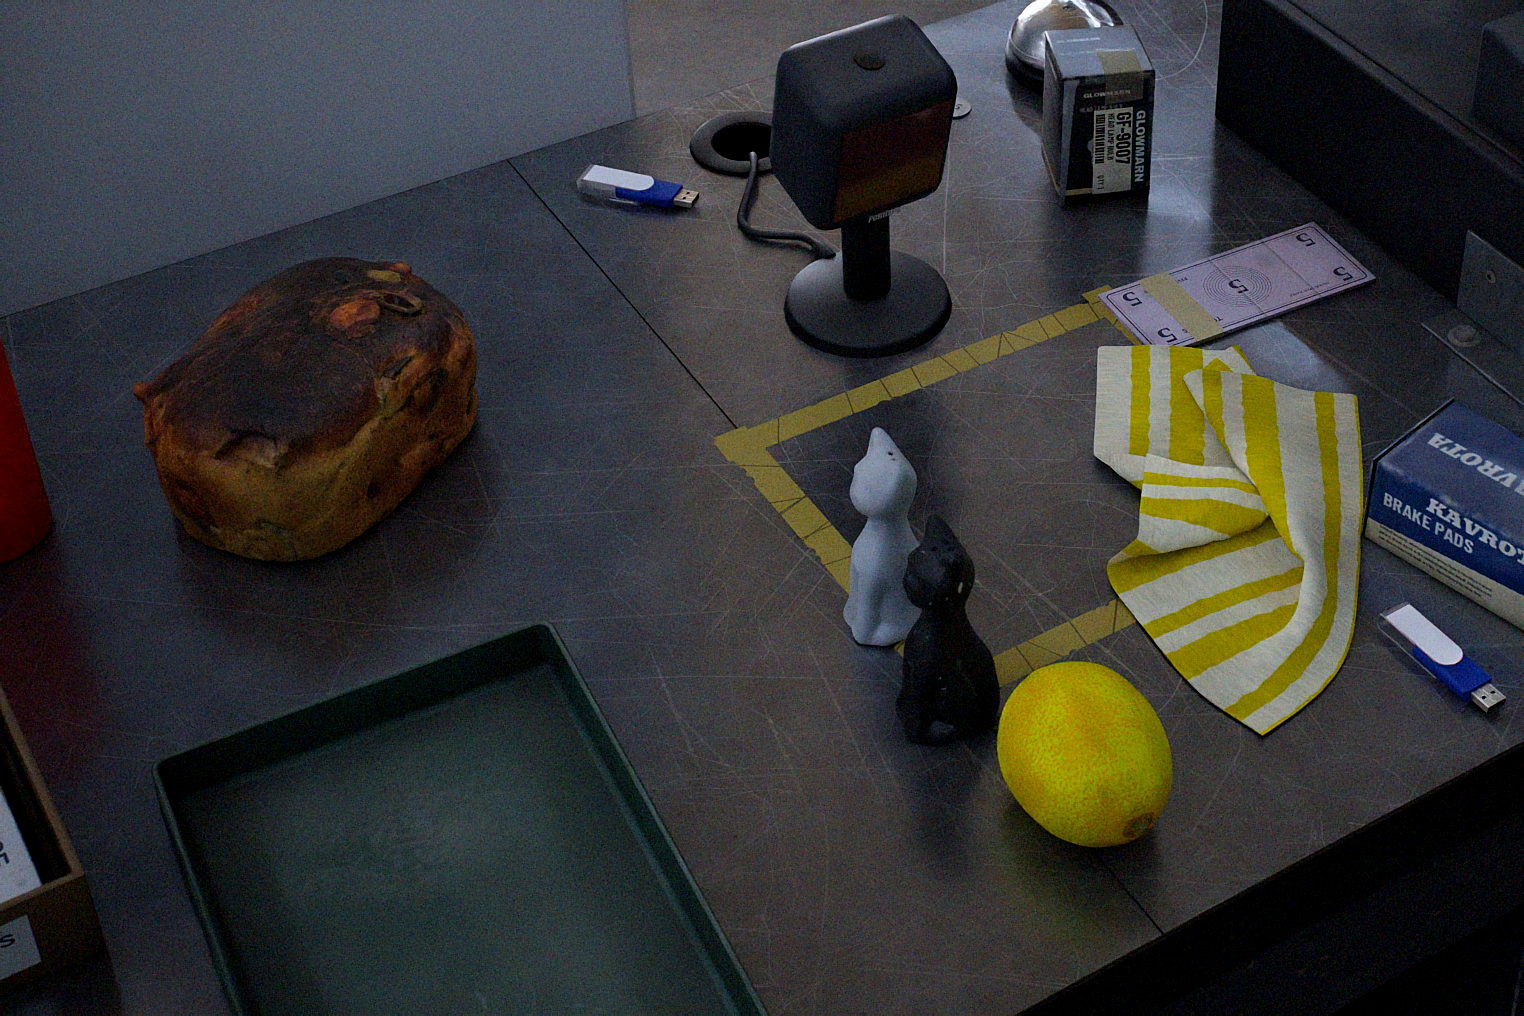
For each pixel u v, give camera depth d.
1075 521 1.340
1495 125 1.440
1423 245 1.502
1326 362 1.451
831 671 1.250
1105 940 1.121
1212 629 1.273
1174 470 1.356
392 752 1.201
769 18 3.682
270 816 1.171
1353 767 1.203
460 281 1.505
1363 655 1.263
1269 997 1.215
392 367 1.308
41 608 1.284
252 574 1.304
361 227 1.548
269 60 1.673
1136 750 1.128
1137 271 1.520
